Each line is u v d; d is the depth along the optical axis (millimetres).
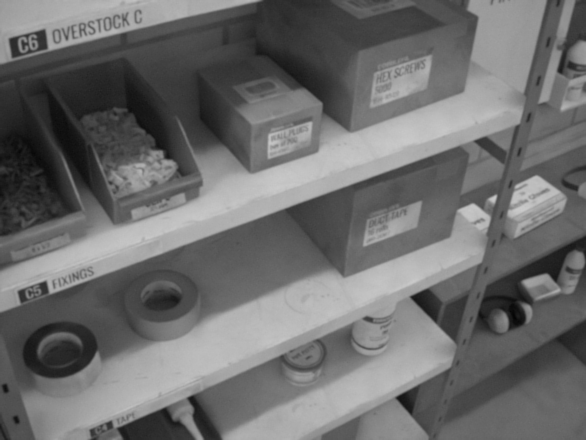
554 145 2361
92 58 1333
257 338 1361
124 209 1017
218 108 1180
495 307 2556
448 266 1525
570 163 2372
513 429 2682
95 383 1267
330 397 1687
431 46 1243
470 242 1581
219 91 1160
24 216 1021
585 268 2721
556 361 2928
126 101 1254
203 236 1095
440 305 1906
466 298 2582
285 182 1146
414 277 1496
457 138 1289
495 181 2279
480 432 2668
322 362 1678
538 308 2560
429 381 2311
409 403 2192
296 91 1169
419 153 1256
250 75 1199
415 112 1310
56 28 786
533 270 2701
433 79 1296
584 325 2854
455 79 1332
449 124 1288
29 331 1342
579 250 2509
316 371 1684
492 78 1416
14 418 1097
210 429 1603
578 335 2898
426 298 1950
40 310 1382
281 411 1653
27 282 967
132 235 1042
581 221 2158
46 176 1112
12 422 1100
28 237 956
